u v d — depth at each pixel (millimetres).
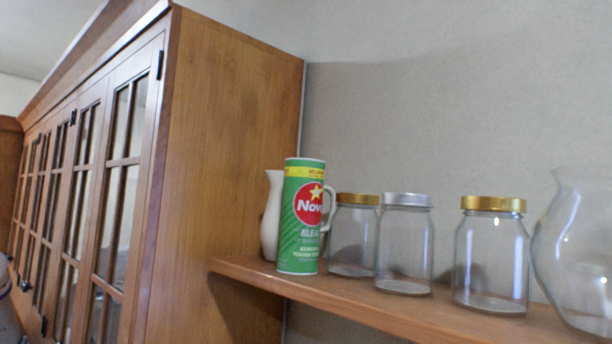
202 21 704
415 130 655
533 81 523
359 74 768
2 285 1138
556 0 513
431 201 477
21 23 2427
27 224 1732
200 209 698
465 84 596
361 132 746
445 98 619
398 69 697
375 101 729
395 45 709
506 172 535
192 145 688
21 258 1744
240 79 761
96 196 892
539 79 517
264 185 800
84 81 1148
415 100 662
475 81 585
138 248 646
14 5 2193
